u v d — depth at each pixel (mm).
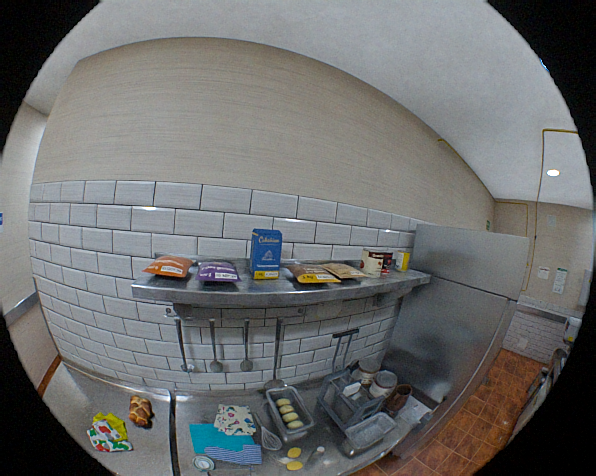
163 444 324
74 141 408
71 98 305
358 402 703
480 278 660
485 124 808
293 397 846
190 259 658
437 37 357
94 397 321
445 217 1412
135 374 616
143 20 266
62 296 429
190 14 369
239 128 741
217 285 555
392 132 1064
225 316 798
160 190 648
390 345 1161
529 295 1396
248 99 733
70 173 432
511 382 724
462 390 520
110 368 547
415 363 918
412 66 659
